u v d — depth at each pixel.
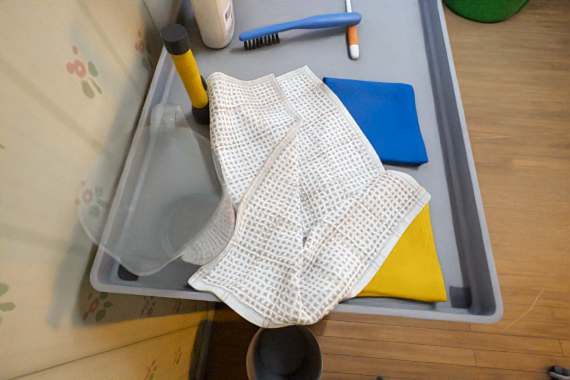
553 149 1.380
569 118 1.451
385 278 0.337
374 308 0.304
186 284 0.339
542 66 1.584
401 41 0.497
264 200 0.363
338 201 0.366
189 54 0.320
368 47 0.491
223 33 0.458
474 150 1.372
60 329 0.330
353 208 0.352
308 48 0.488
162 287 0.336
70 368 0.351
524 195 1.285
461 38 1.659
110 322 0.429
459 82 1.532
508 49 1.630
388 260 0.347
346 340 1.053
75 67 0.322
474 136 1.402
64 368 0.341
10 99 0.251
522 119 1.445
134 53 0.437
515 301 1.113
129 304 0.480
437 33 0.483
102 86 0.370
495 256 1.179
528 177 1.320
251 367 0.837
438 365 1.027
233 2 0.530
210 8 0.414
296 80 0.457
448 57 0.444
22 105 0.263
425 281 0.335
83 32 0.330
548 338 1.065
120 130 0.417
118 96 0.406
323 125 0.416
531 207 1.264
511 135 1.407
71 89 0.319
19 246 0.270
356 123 0.423
